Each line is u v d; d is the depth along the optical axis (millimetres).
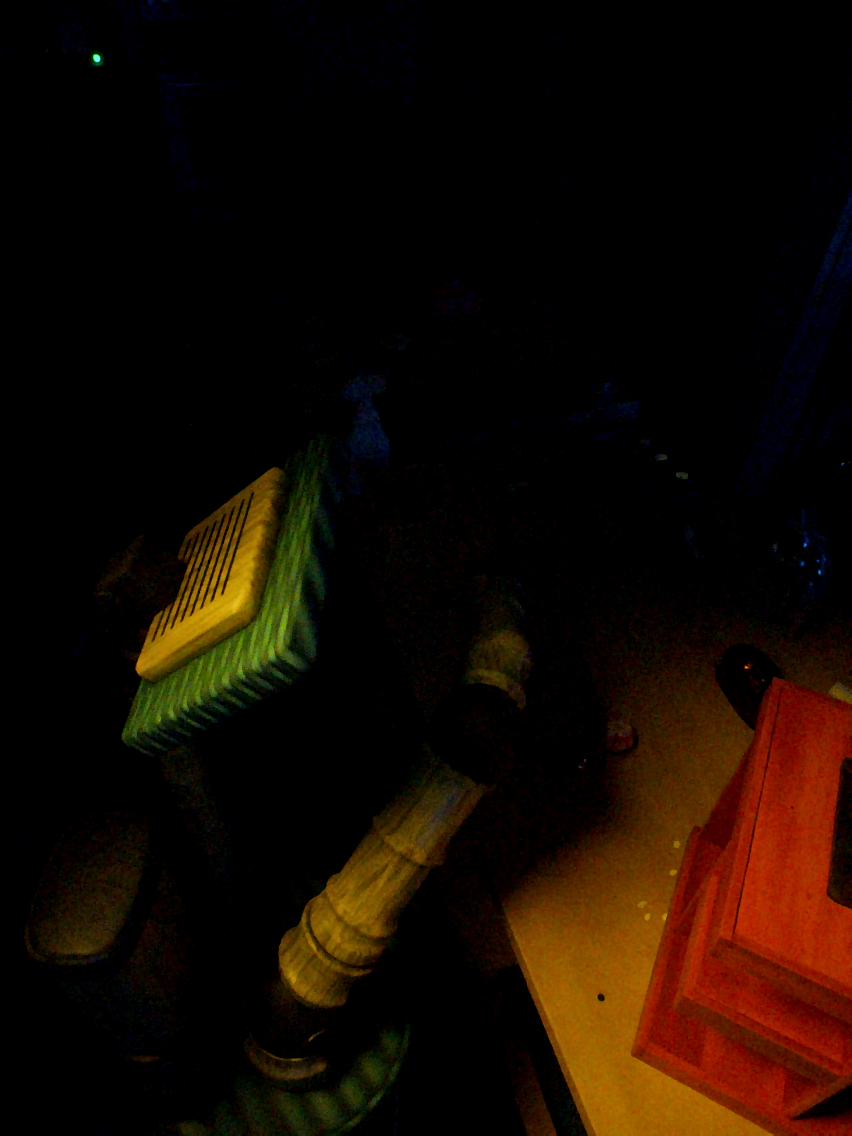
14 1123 1504
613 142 3830
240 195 4539
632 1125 808
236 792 2039
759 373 2683
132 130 4845
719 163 4017
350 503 1579
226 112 4700
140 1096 883
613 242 4099
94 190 5017
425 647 1296
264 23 4499
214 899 1028
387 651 2145
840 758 733
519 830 1053
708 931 765
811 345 2544
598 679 1248
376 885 781
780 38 5702
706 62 5648
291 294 2161
